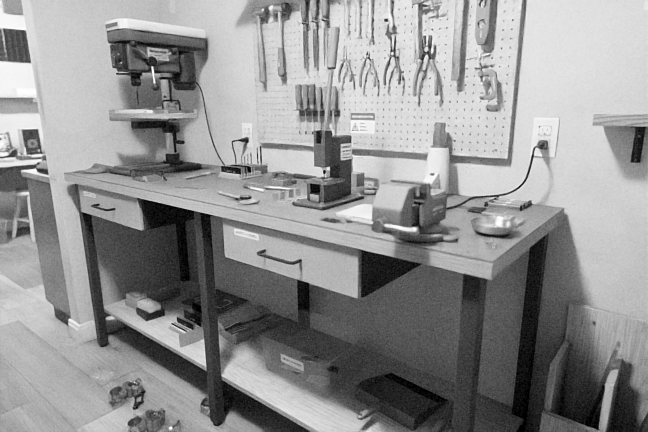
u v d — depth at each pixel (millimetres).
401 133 1615
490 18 1327
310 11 1764
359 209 1289
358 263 1114
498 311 1539
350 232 1093
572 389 1387
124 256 2481
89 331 2378
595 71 1232
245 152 2199
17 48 4369
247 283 2390
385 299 1834
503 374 1572
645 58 1158
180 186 1713
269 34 1922
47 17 2029
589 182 1292
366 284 1150
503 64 1354
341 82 1736
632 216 1242
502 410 1516
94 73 2219
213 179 1884
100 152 2297
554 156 1332
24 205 4627
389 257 1222
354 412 1511
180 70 2128
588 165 1285
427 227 1012
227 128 2250
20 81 4440
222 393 1729
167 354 2249
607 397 1165
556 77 1294
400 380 1678
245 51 2066
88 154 2254
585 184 1299
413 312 1760
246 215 1329
